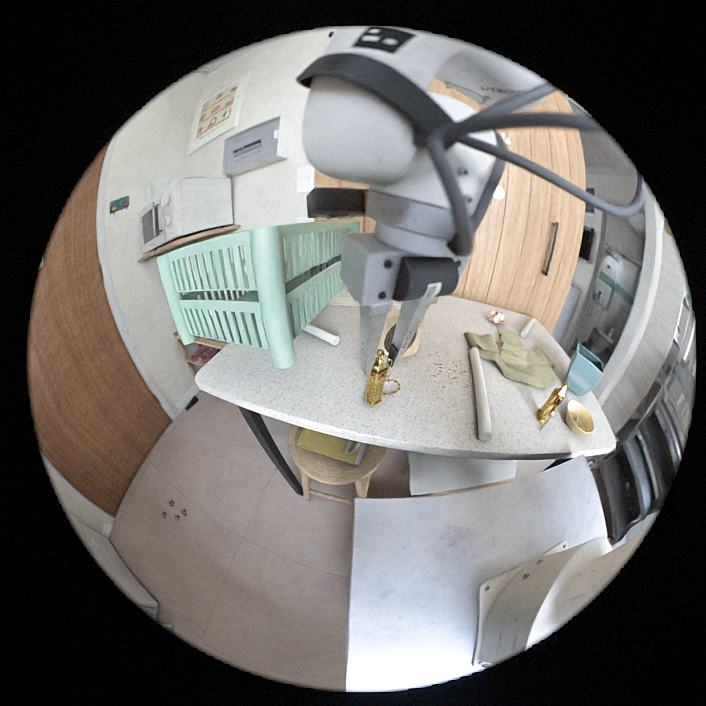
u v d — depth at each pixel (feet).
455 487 1.461
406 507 0.523
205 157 1.638
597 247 3.111
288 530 2.117
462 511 0.493
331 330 1.463
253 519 2.144
